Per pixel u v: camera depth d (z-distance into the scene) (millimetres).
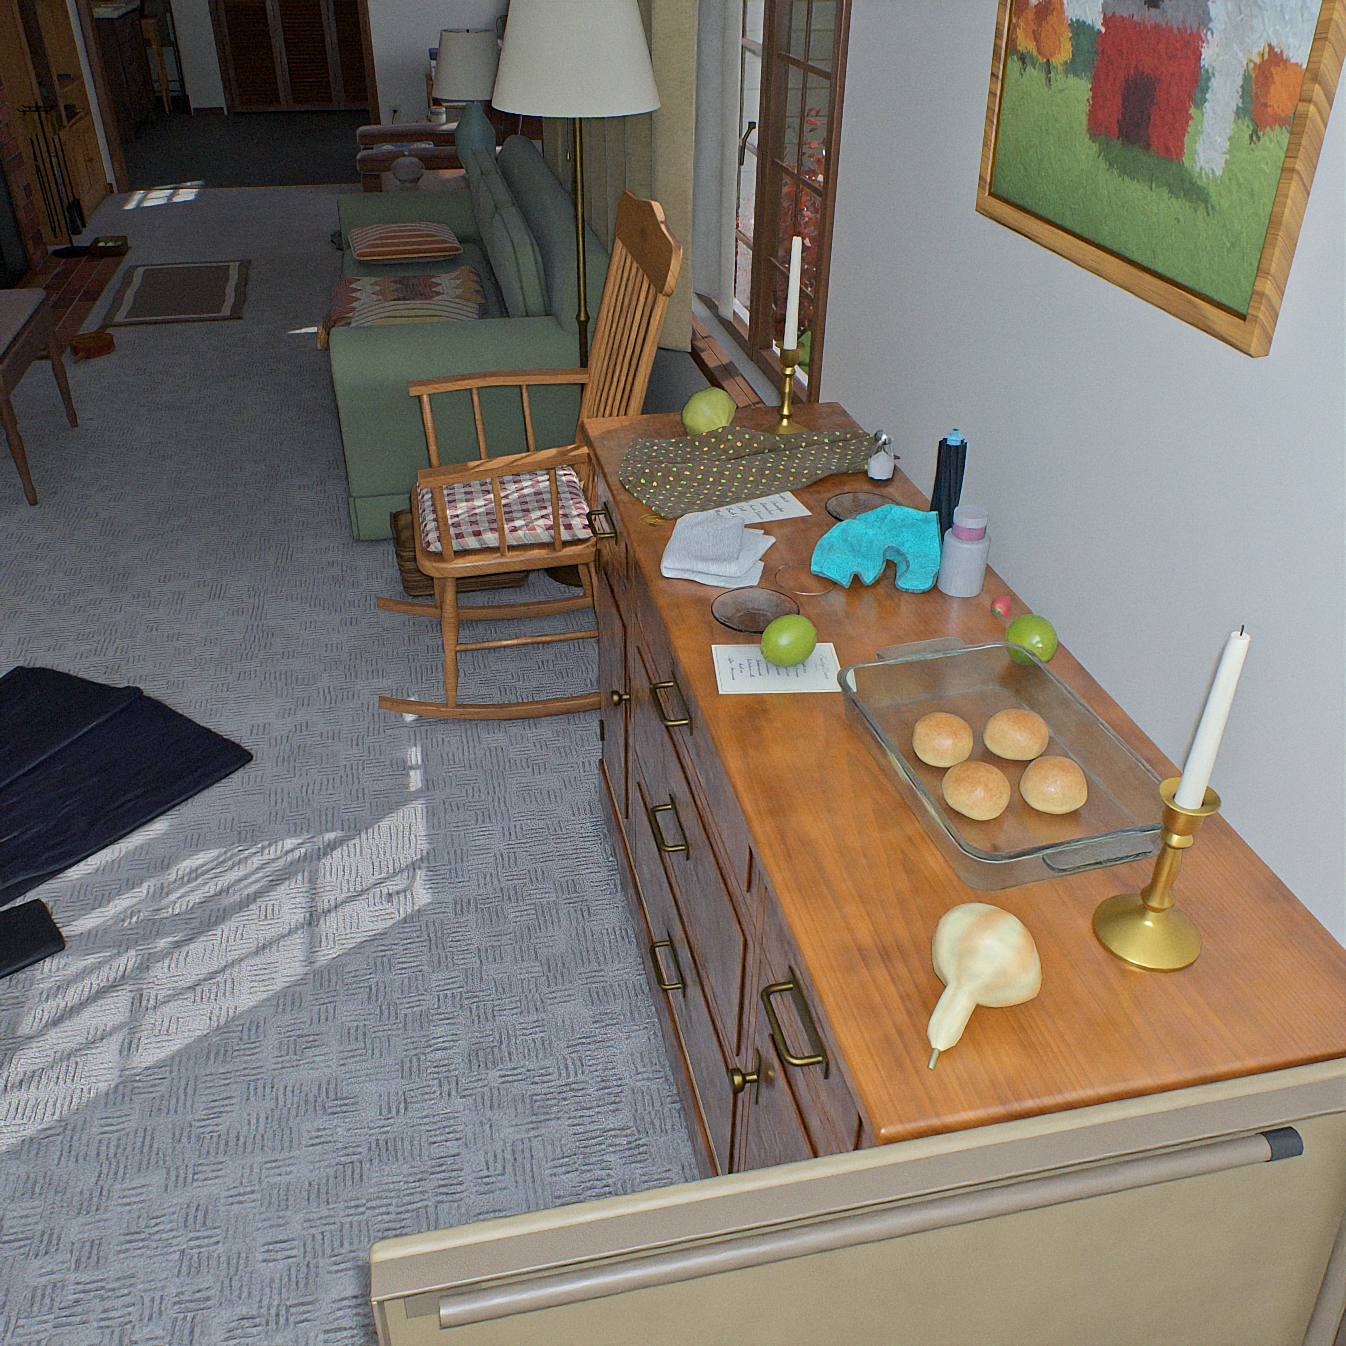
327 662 3044
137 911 2301
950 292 1766
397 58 7559
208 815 2540
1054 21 1387
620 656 2079
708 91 3121
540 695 2929
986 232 1639
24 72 6067
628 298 2629
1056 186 1433
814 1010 1116
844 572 1617
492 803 2583
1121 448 1379
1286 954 1071
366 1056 2021
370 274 4445
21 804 2536
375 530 3570
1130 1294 1035
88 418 4414
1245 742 1219
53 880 2370
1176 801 1003
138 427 4345
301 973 2174
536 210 3912
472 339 3350
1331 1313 1069
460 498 2781
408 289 4190
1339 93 1008
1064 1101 942
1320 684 1106
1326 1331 1079
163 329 5302
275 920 2285
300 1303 1667
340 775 2659
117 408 4500
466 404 3436
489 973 2179
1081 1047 982
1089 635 1491
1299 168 1032
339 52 10211
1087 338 1423
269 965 2189
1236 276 1141
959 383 1770
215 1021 2080
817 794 1254
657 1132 1904
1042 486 1565
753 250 2997
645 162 3150
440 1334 876
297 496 3867
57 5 6975
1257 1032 997
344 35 10156
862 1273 947
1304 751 1136
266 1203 1794
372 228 4587
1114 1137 917
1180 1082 962
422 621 3218
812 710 1382
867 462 1940
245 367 4894
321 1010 2103
